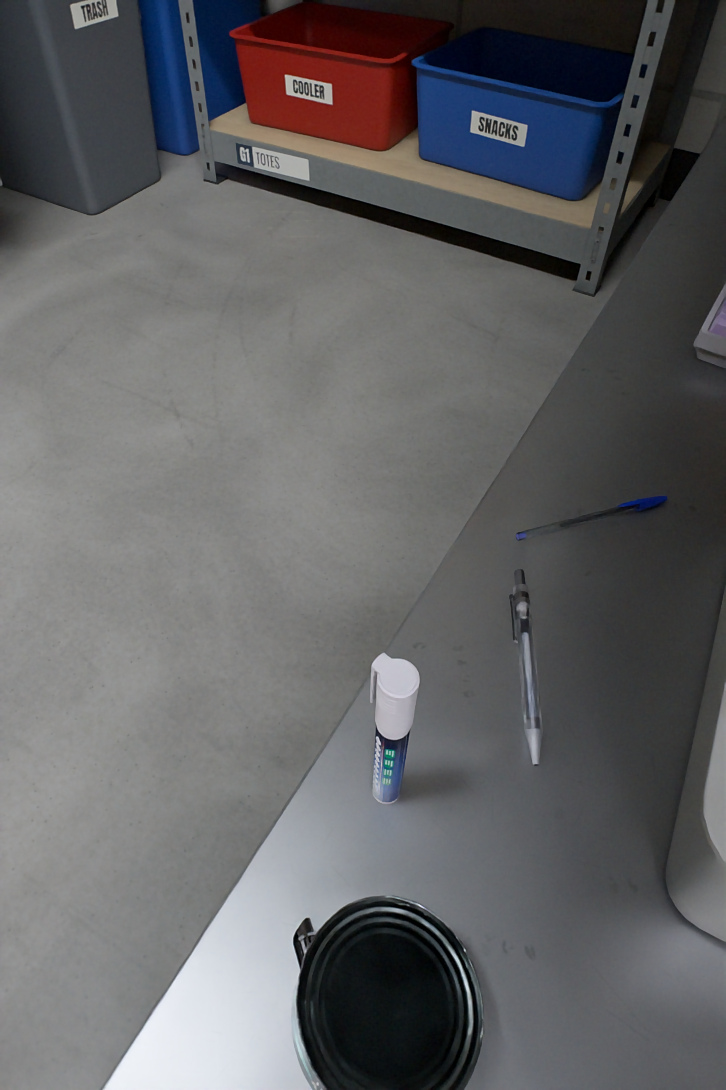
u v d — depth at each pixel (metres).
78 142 1.293
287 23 1.449
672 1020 0.316
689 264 0.773
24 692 0.706
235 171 1.545
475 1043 0.285
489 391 1.026
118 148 1.377
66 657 0.733
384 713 0.302
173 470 0.918
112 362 1.075
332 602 0.780
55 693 0.705
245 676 0.719
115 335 1.123
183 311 1.168
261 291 1.209
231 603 0.779
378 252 1.299
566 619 0.463
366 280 1.233
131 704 0.698
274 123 1.407
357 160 1.309
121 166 1.403
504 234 1.219
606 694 0.427
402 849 0.368
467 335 1.121
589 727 0.412
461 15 1.445
